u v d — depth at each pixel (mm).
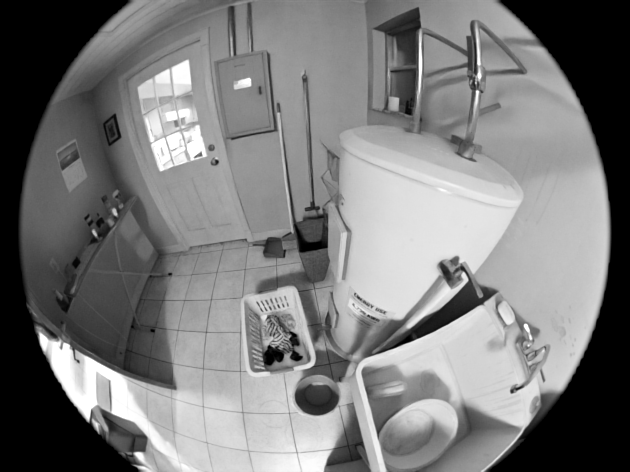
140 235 1469
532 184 236
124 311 983
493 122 314
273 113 1132
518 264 317
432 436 235
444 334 409
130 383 554
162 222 1517
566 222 120
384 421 353
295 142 1316
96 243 654
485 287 466
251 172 1415
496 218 197
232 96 909
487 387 237
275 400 779
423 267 311
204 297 1362
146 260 1524
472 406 252
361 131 389
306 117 1115
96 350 423
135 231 1386
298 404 644
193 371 853
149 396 554
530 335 185
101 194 852
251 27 623
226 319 1220
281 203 1672
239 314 1261
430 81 512
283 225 1849
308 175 1530
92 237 736
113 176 1000
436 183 210
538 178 208
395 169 245
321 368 953
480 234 223
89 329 452
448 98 466
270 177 1480
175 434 382
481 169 226
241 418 649
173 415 515
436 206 231
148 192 1262
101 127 627
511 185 192
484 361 303
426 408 334
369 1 465
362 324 601
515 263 330
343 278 552
